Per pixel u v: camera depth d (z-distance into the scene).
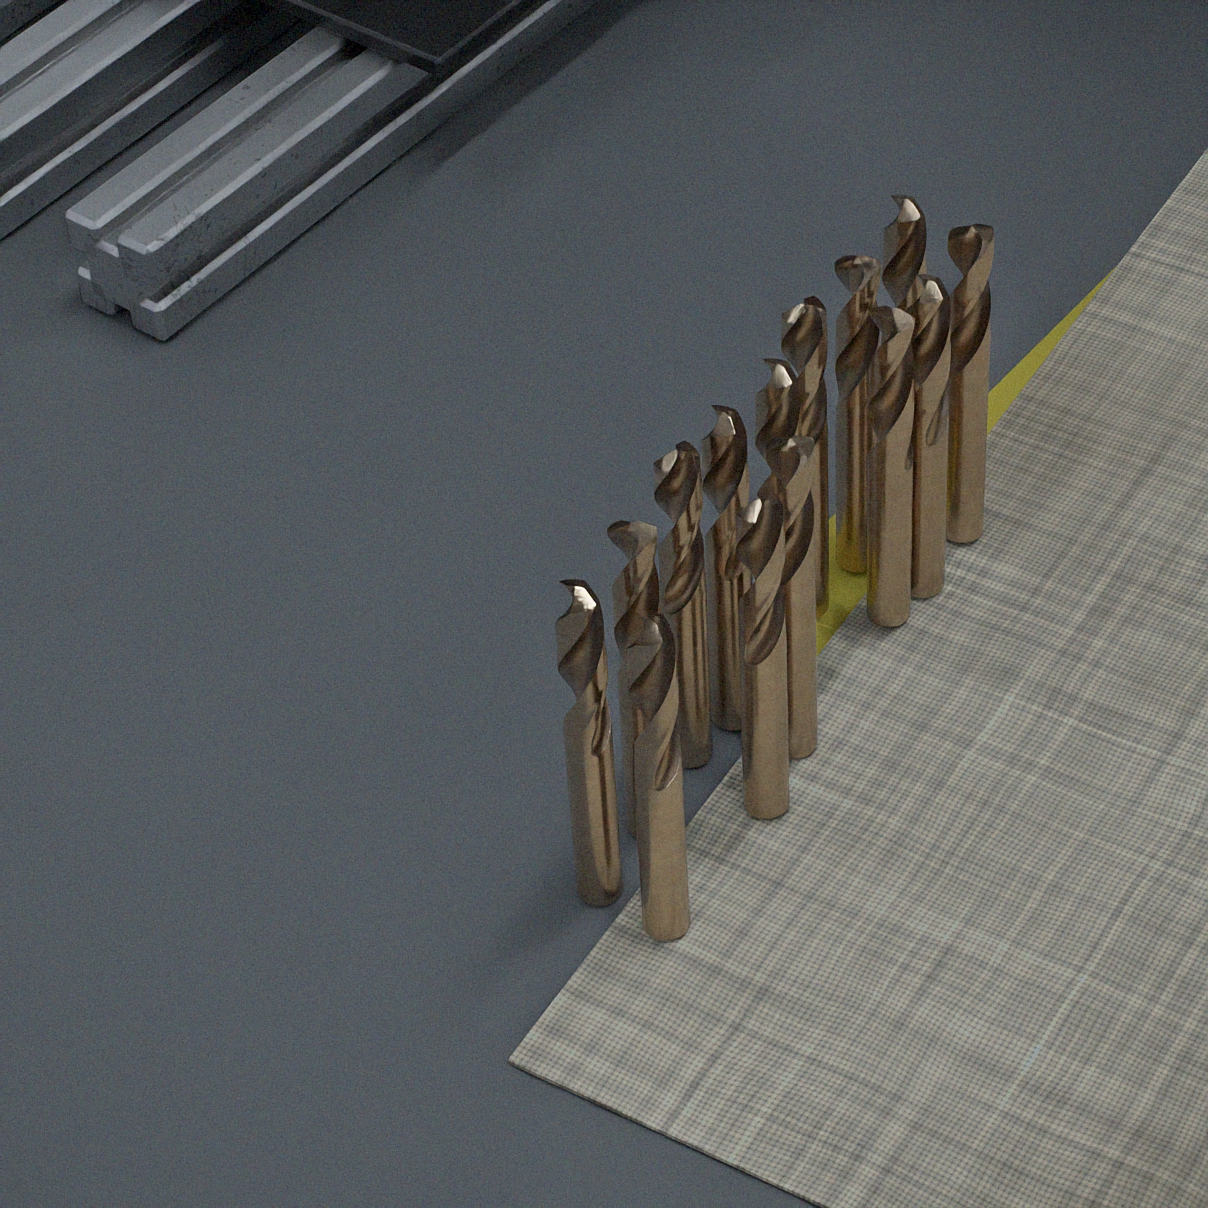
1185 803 0.727
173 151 0.865
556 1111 0.679
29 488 0.822
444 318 0.860
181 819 0.741
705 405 0.830
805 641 0.717
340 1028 0.697
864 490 0.766
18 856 0.736
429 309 0.863
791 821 0.729
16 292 0.876
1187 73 0.918
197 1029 0.699
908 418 0.727
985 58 0.928
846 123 0.910
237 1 0.929
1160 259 0.859
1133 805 0.727
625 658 0.695
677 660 0.720
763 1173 0.663
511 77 0.933
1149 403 0.820
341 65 0.898
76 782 0.751
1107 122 0.904
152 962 0.712
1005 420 0.818
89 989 0.708
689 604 0.708
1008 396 0.826
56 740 0.760
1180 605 0.770
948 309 0.723
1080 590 0.775
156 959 0.713
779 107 0.916
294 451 0.826
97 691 0.771
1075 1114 0.670
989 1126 0.669
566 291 0.865
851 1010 0.691
